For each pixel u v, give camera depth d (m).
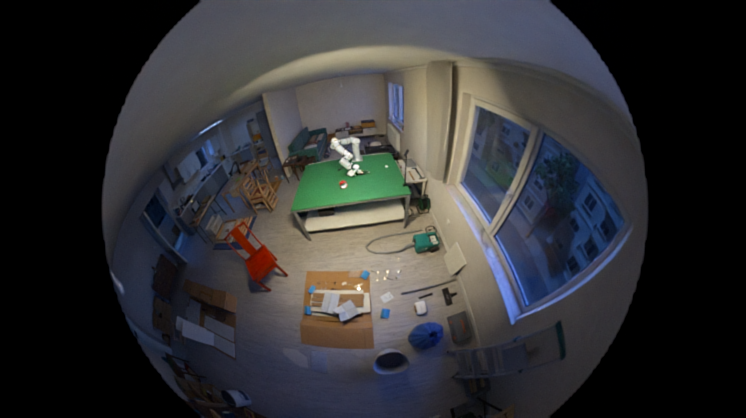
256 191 3.083
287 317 1.708
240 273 2.136
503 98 0.769
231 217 3.237
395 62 1.696
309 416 0.509
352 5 0.187
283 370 1.061
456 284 1.991
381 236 2.672
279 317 1.687
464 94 1.274
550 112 0.398
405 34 0.502
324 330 1.587
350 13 0.246
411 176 2.883
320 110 5.100
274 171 4.693
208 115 1.136
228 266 2.202
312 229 2.584
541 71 0.265
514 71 0.484
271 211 3.298
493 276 1.197
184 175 2.414
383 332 1.617
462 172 1.926
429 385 0.960
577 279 0.314
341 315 1.660
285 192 3.770
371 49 0.894
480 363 1.016
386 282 2.140
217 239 2.572
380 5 0.196
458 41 0.451
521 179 0.952
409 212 3.064
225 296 1.499
